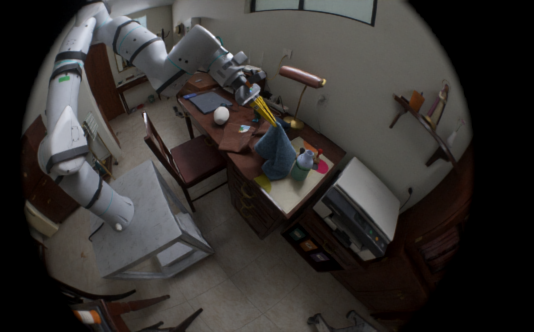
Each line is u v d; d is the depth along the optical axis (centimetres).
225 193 134.8
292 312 63.6
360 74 44.4
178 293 69.5
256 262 94.4
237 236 108.4
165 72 26.4
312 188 54.2
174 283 74.7
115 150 137.4
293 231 95.0
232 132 73.2
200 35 22.1
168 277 68.1
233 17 78.9
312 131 81.5
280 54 75.0
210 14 93.3
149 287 66.1
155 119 219.7
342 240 47.4
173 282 75.1
